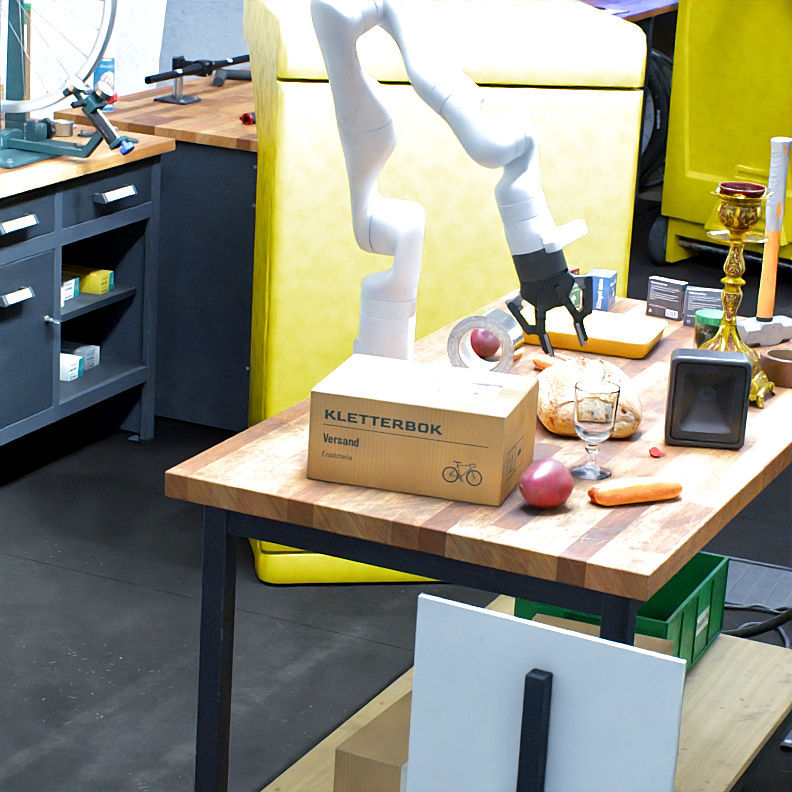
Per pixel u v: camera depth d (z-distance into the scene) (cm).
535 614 420.8
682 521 325.9
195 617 497.3
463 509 325.6
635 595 306.1
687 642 426.5
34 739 435.1
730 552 555.7
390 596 515.5
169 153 610.2
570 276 335.1
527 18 502.1
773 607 521.3
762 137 805.5
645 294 803.9
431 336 416.1
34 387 556.7
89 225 566.7
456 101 328.6
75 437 614.1
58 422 626.0
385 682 469.4
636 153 504.0
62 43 667.1
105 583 513.7
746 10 799.2
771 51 796.0
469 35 490.2
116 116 618.5
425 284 502.9
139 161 584.3
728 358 356.2
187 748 434.8
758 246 817.0
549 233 330.6
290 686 464.9
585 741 247.8
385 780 343.3
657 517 327.0
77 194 559.3
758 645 446.1
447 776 257.7
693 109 822.0
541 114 496.9
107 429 622.4
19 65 559.5
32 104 553.1
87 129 597.4
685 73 819.3
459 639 252.6
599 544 314.8
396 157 493.7
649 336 423.3
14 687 457.3
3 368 542.8
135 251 602.7
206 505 339.0
